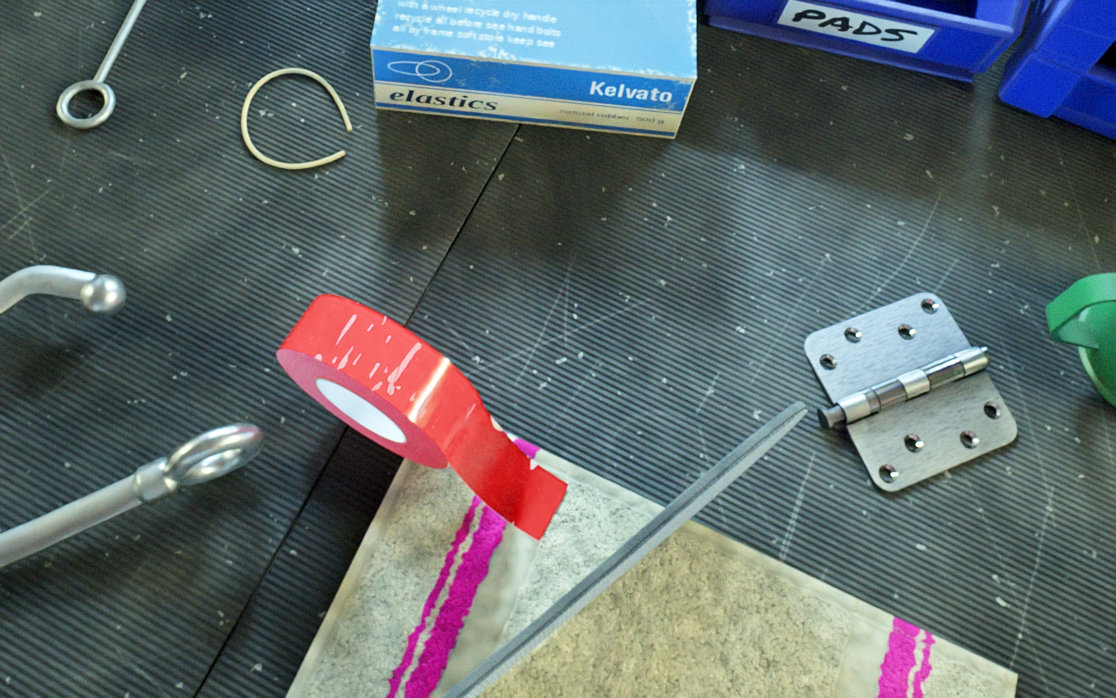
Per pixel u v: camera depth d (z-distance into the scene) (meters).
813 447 0.608
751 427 0.612
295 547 0.563
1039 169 0.718
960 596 0.570
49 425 0.588
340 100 0.713
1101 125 0.728
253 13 0.748
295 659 0.535
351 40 0.740
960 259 0.678
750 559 0.569
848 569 0.574
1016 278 0.673
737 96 0.735
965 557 0.581
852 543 0.581
